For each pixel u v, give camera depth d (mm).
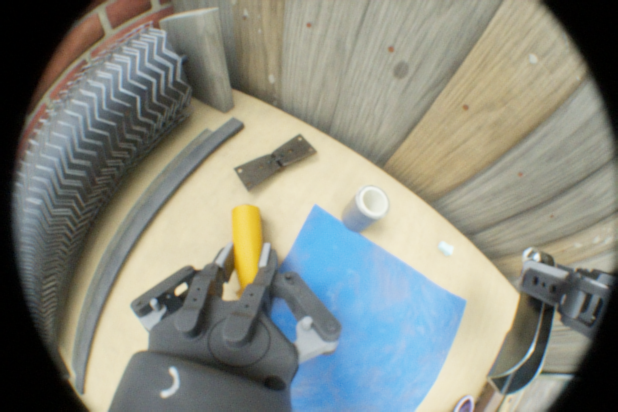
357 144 259
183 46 144
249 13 139
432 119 155
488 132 123
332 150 248
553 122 53
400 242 213
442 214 253
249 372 52
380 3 84
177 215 180
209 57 150
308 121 275
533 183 109
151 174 191
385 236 213
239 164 218
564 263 100
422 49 106
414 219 229
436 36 88
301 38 153
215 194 198
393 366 152
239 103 260
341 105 213
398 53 123
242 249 149
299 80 212
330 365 148
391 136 216
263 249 149
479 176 162
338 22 122
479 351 163
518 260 185
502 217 176
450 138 159
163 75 113
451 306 189
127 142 126
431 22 79
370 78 162
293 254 188
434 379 144
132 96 100
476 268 218
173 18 99
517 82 64
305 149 223
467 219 226
